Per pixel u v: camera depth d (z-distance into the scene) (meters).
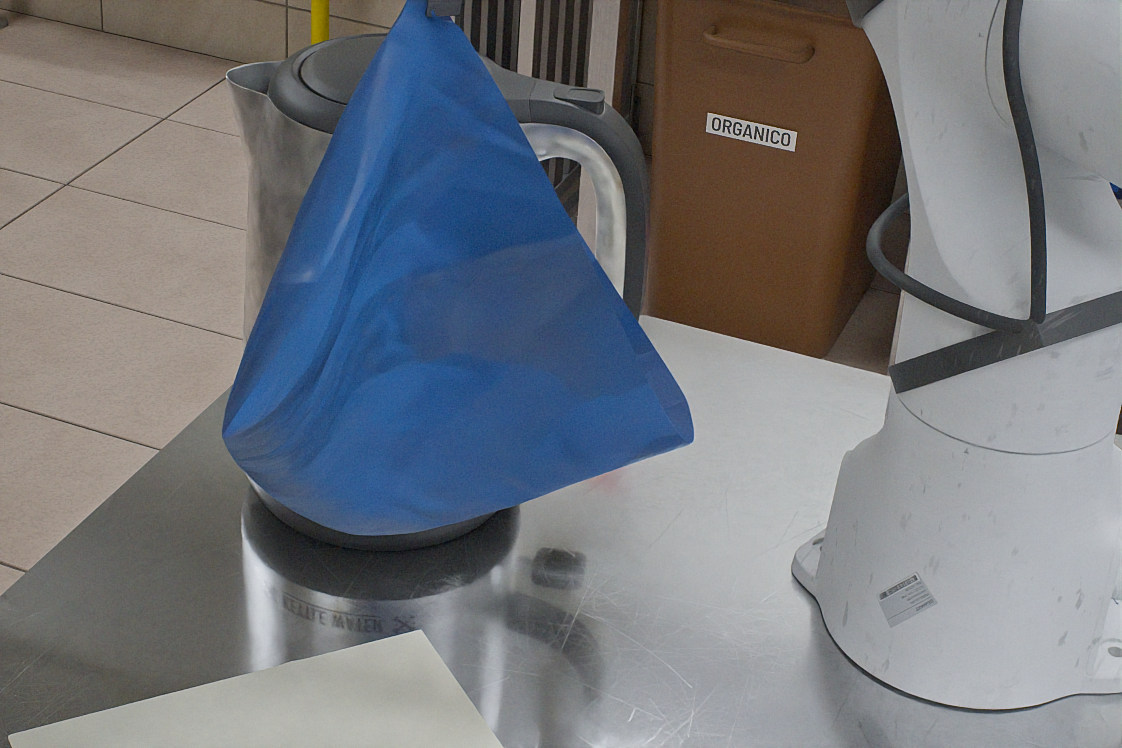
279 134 1.009
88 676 0.996
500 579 1.084
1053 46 0.850
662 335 1.318
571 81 3.324
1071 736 1.004
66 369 2.948
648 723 0.993
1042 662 1.014
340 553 1.095
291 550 1.094
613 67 2.872
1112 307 0.925
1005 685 1.013
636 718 0.995
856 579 1.043
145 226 3.342
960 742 0.995
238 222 3.374
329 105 0.993
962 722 1.008
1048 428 0.952
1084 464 0.973
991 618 1.000
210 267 3.237
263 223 1.033
